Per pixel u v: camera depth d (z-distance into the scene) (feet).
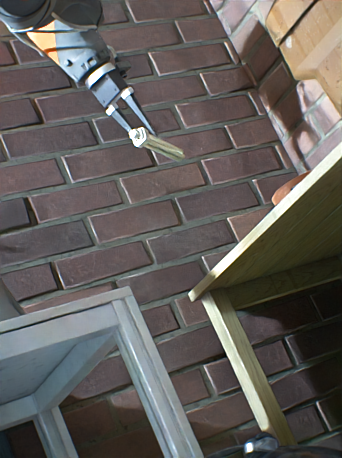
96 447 6.547
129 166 7.672
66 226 7.210
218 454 4.189
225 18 8.729
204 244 7.637
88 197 7.397
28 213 7.127
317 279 7.682
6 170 7.214
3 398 6.168
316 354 7.600
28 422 6.448
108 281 7.153
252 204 8.007
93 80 7.289
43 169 7.348
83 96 7.796
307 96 8.074
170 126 8.021
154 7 8.525
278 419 6.944
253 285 7.410
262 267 7.257
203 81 8.384
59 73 7.797
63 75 7.805
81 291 7.016
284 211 6.263
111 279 7.170
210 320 7.357
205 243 7.645
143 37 8.323
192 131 8.097
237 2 8.543
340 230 7.255
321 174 5.930
